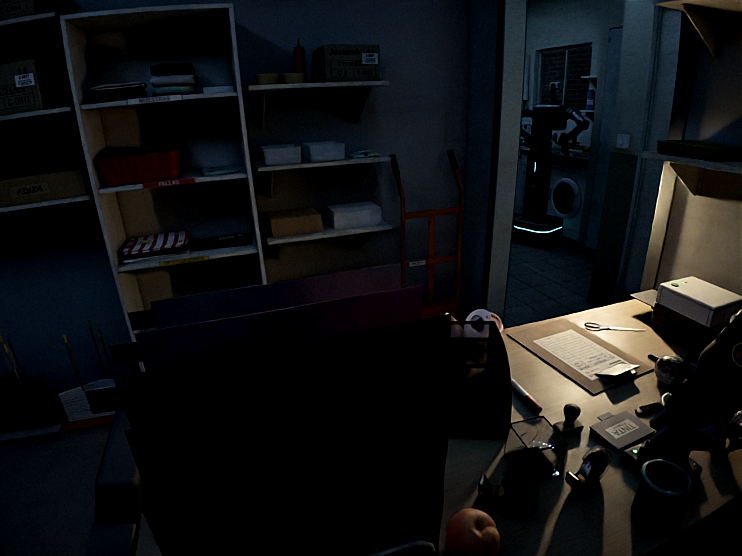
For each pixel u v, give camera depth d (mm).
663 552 882
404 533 456
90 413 2095
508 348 1158
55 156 1831
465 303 2748
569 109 3928
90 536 497
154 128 1921
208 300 428
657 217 1354
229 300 434
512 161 2205
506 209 2301
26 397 1957
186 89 1674
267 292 443
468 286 2678
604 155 3867
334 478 391
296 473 373
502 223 2325
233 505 366
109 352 2237
